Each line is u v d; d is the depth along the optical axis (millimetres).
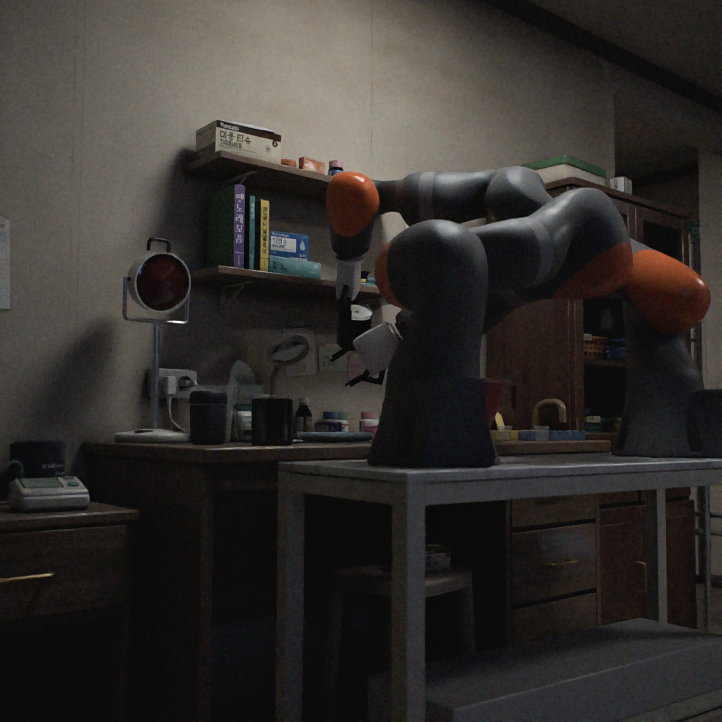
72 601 1564
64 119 2019
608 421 2893
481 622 2204
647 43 3461
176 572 1669
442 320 1494
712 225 4279
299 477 1541
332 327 2510
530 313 2788
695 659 1819
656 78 3722
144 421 2113
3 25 1938
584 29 3340
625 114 3753
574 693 1592
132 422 2093
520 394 2803
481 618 2205
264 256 2174
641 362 1982
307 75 2496
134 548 1809
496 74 3048
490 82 3024
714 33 3369
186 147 2226
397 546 1306
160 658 1701
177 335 2183
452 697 1481
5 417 1899
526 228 1649
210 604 1608
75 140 2034
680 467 1706
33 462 1814
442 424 1441
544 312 2745
